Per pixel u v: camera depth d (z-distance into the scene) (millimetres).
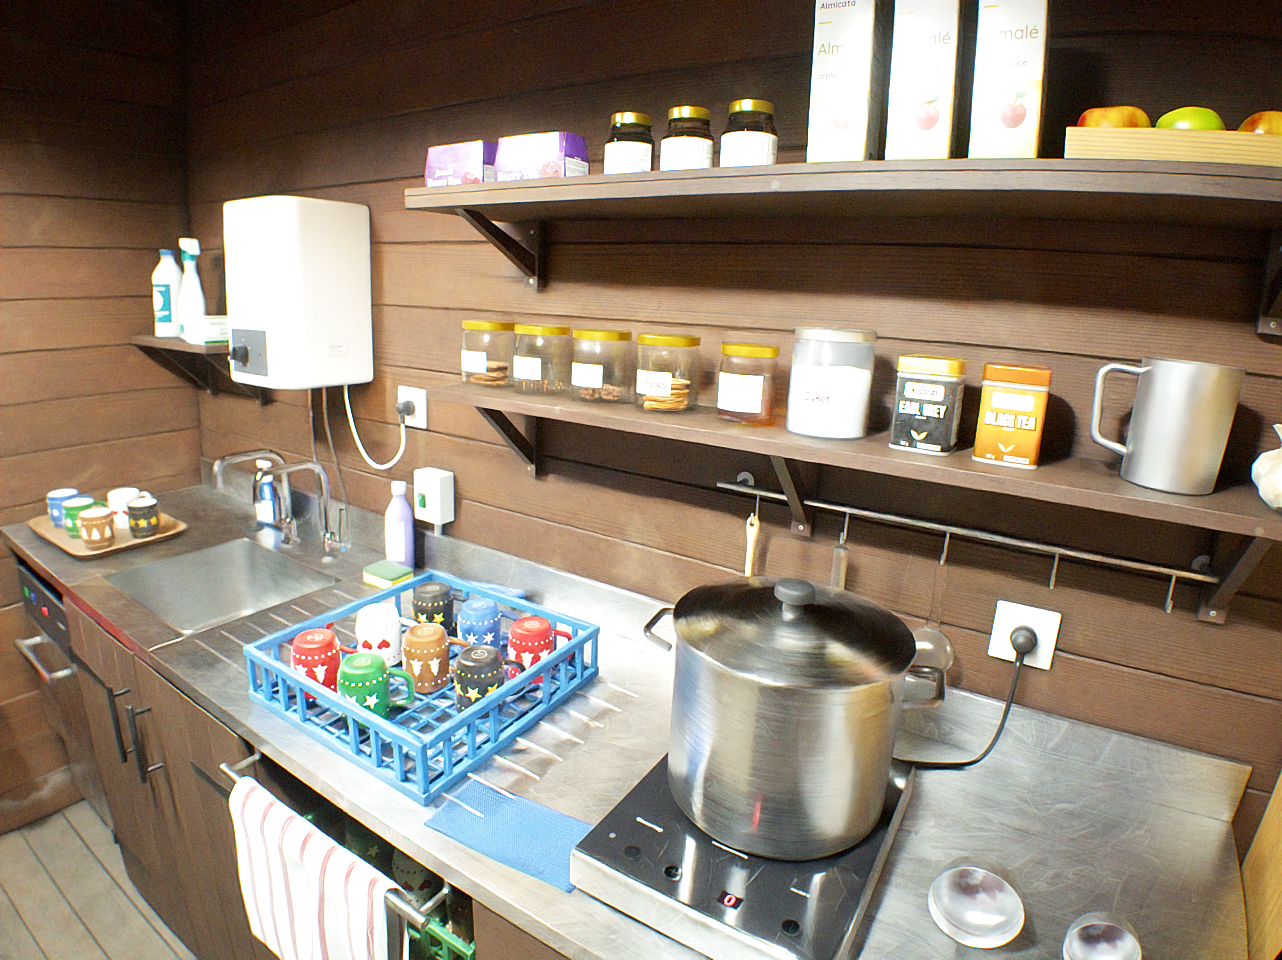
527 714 1044
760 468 1136
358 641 1154
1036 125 677
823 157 802
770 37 1013
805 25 982
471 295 1416
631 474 1275
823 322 1043
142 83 1797
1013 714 967
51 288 1702
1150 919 681
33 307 1671
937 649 1027
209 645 1206
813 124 801
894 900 736
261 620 1314
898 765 881
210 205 1911
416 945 952
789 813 696
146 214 1880
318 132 1601
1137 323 826
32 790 1782
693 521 1220
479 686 1020
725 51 1053
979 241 911
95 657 1365
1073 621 919
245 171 1790
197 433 2117
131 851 1515
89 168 1727
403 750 949
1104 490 716
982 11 684
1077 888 739
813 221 1027
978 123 708
